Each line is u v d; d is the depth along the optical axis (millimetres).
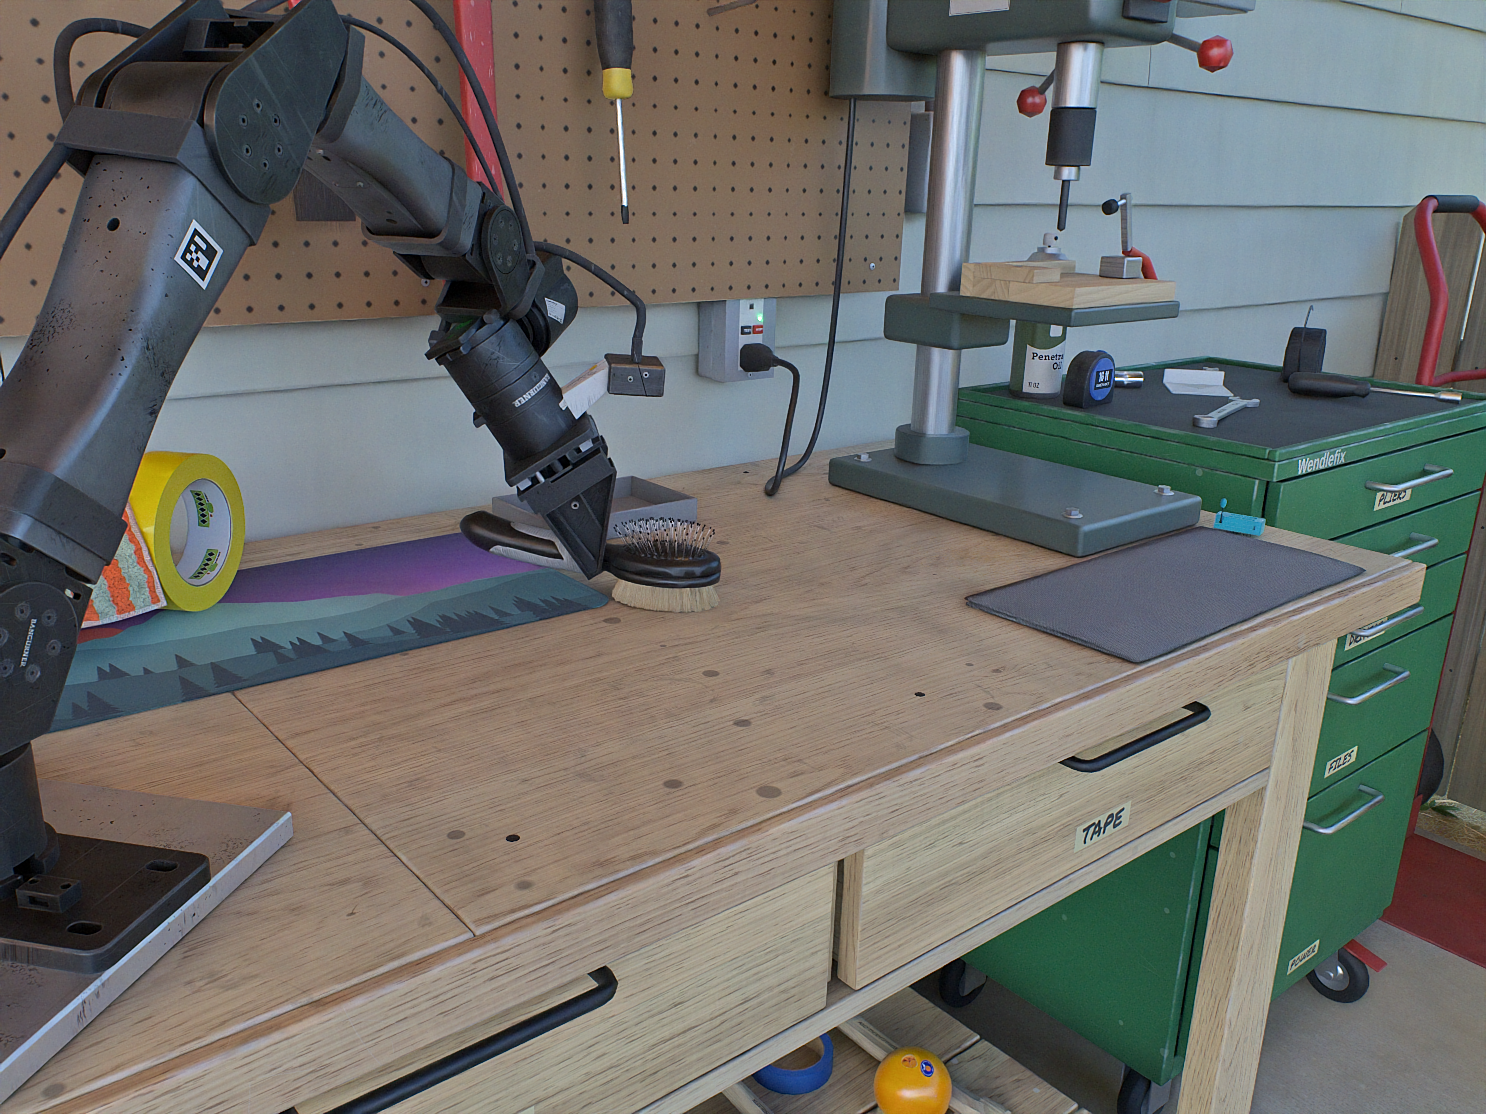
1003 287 1125
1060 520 1102
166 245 554
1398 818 1807
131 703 746
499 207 822
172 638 848
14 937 484
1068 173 1134
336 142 666
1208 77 1867
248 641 847
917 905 819
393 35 1019
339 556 1034
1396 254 2414
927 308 1246
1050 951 1645
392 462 1178
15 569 499
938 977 1957
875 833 683
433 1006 516
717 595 970
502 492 1261
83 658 811
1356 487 1426
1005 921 897
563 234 1166
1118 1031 1579
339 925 538
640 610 932
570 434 896
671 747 712
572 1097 656
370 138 687
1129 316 1121
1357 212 2294
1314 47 2044
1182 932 1476
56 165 561
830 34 1311
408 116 1044
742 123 1267
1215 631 918
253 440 1091
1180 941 1481
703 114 1234
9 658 492
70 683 772
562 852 600
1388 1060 1805
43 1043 449
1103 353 1536
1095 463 1455
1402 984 1978
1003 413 1548
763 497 1268
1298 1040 1841
